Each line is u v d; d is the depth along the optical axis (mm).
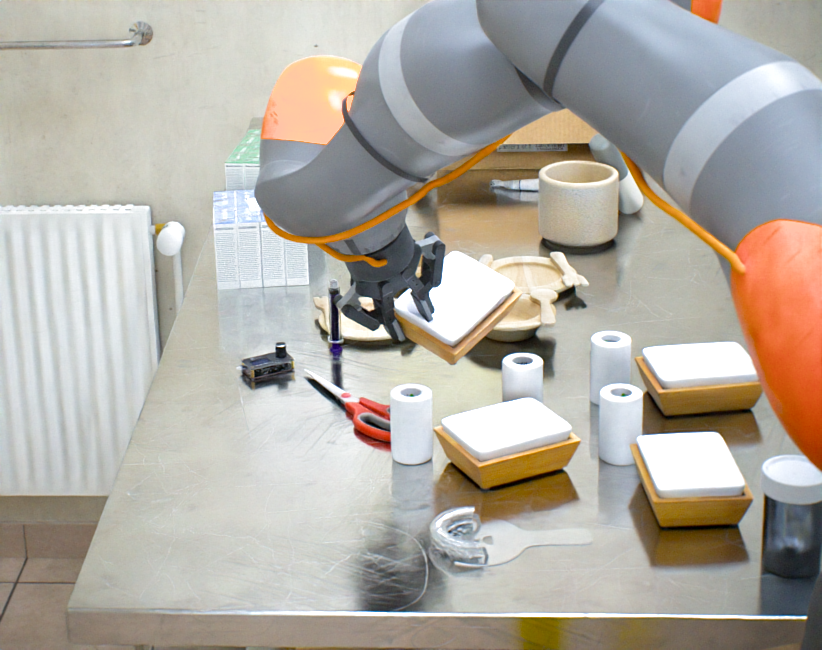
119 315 3264
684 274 2378
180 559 1735
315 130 1680
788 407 1139
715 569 1679
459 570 1696
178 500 1847
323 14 3106
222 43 3139
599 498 1816
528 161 2816
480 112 1521
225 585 1687
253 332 2252
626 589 1652
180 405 2060
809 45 3053
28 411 3334
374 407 2010
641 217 2592
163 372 2148
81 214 3195
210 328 2269
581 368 2112
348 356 2171
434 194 2724
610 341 2019
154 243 3277
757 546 1715
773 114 1240
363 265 1830
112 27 3145
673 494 1733
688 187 1279
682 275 2374
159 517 1815
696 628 1609
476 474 1833
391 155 1595
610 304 2291
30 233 3215
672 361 2037
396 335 1947
